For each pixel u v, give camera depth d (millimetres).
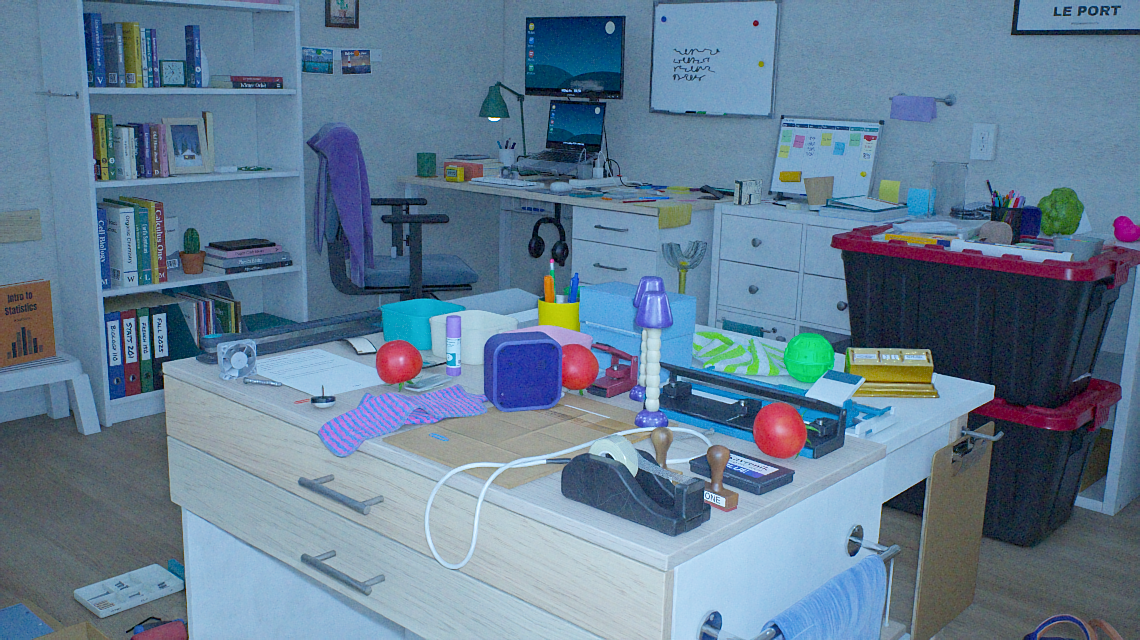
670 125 4500
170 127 3750
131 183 3545
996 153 3627
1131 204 3374
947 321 2876
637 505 1053
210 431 1521
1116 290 2806
